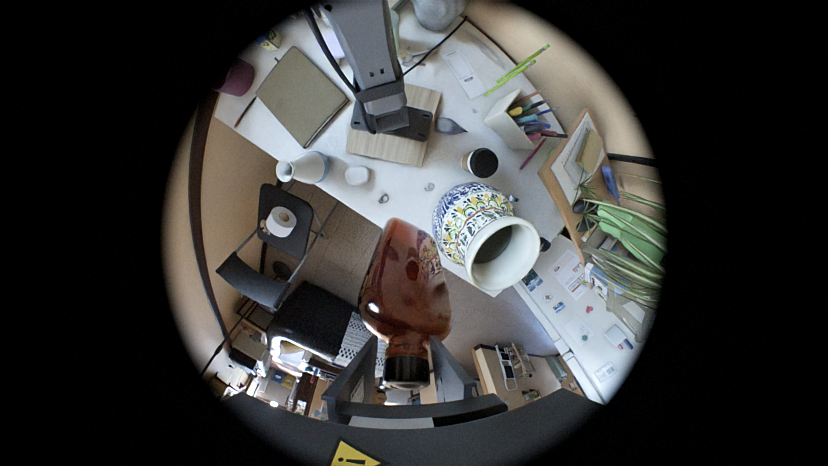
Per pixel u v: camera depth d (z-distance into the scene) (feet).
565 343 1.793
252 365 3.380
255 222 3.053
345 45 0.265
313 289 4.577
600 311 1.544
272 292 2.046
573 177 0.907
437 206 1.123
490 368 6.321
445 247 1.051
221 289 2.409
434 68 0.891
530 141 0.895
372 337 0.322
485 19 0.578
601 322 1.446
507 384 5.837
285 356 8.265
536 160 1.252
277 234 2.028
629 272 0.506
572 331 1.801
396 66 0.404
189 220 1.140
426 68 0.890
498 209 0.868
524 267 0.823
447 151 1.219
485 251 1.321
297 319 3.465
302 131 1.001
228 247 2.328
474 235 0.774
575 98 0.709
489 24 0.607
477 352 7.333
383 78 0.431
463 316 6.120
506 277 0.882
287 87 0.799
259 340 3.616
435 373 0.260
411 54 0.815
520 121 0.831
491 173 0.979
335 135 1.096
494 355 7.439
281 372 10.480
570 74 0.567
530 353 10.109
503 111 0.812
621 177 0.830
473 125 1.120
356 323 4.613
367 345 0.263
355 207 1.392
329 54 0.259
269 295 1.990
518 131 0.889
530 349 9.552
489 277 0.908
